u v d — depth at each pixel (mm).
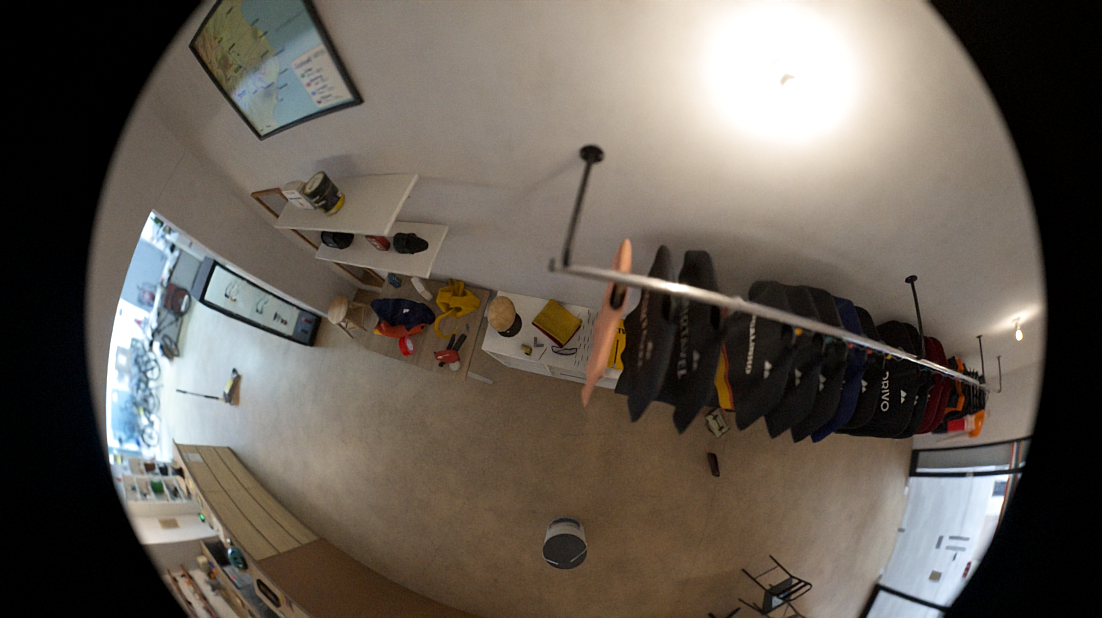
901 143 259
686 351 846
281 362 2507
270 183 918
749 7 220
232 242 1098
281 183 925
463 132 674
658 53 380
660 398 1123
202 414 2149
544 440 2323
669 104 490
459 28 367
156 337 1818
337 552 1773
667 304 832
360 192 857
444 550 1972
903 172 313
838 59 213
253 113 451
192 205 650
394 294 1898
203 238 819
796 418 702
